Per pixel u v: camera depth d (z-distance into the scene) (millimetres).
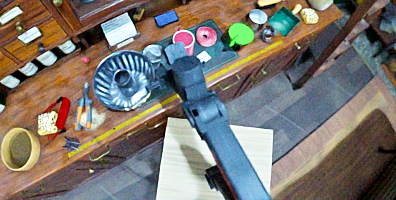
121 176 1481
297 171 1617
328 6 1042
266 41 898
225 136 374
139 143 1178
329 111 1825
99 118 730
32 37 495
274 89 1834
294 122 1755
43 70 744
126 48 829
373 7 953
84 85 754
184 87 412
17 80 697
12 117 684
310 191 1571
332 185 1600
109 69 738
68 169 818
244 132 775
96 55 807
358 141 1754
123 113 746
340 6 2328
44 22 488
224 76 831
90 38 830
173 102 778
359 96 1914
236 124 1701
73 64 785
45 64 736
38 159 652
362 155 1713
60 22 525
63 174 840
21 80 714
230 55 864
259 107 1766
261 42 902
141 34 857
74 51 778
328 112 1821
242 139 766
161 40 856
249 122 1717
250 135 774
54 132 682
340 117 1813
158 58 754
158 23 869
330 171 1639
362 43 2172
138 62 764
